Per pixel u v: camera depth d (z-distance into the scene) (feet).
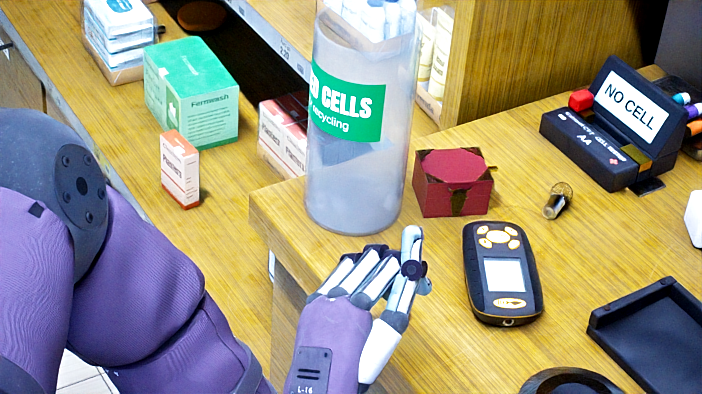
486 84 4.330
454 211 3.844
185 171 5.875
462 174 3.807
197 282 2.166
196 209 6.037
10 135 1.821
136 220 2.042
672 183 4.091
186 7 7.436
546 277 3.665
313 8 5.614
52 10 7.448
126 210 2.027
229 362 2.222
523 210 3.913
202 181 6.216
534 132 4.264
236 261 5.759
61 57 7.033
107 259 1.954
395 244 3.734
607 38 4.565
